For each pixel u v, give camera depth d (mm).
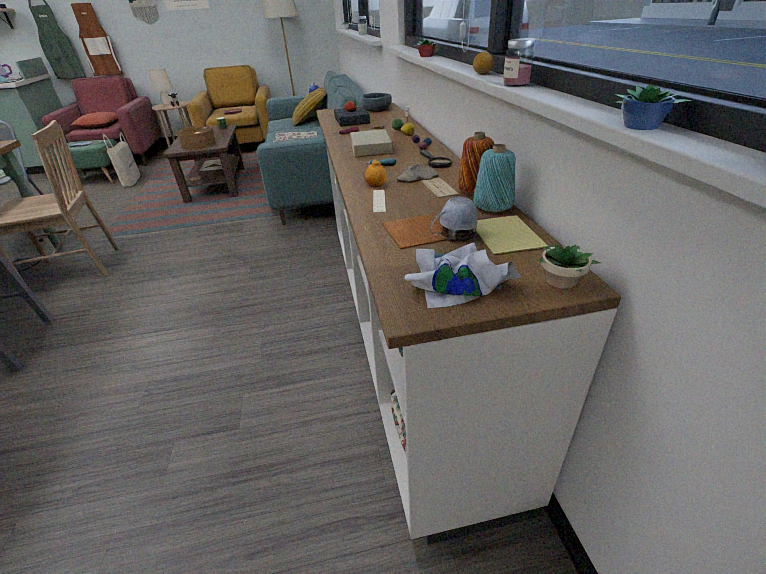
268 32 4731
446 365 781
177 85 4843
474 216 953
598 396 929
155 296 2385
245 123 4412
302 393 1725
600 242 840
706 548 697
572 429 1007
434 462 965
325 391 1727
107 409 1710
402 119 2028
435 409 851
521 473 1081
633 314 780
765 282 535
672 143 588
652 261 714
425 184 1288
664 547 797
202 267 2630
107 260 2774
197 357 1940
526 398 895
